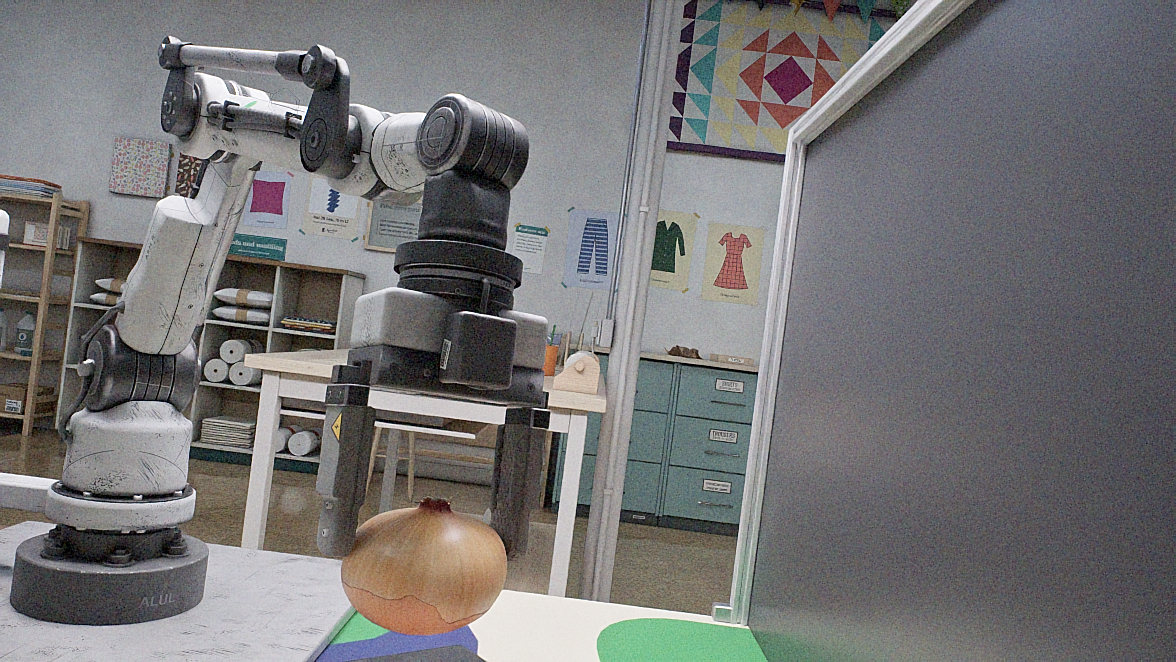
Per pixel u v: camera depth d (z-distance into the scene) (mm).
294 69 535
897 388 639
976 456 501
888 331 673
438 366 453
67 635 720
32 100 5825
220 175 760
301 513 4373
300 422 5760
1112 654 359
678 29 3182
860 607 658
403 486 5375
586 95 5773
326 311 5762
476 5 5787
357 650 803
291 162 618
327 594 903
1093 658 371
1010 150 507
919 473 579
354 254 5788
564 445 5125
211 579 904
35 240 5589
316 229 5791
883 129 749
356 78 5795
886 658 595
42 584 746
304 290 5765
